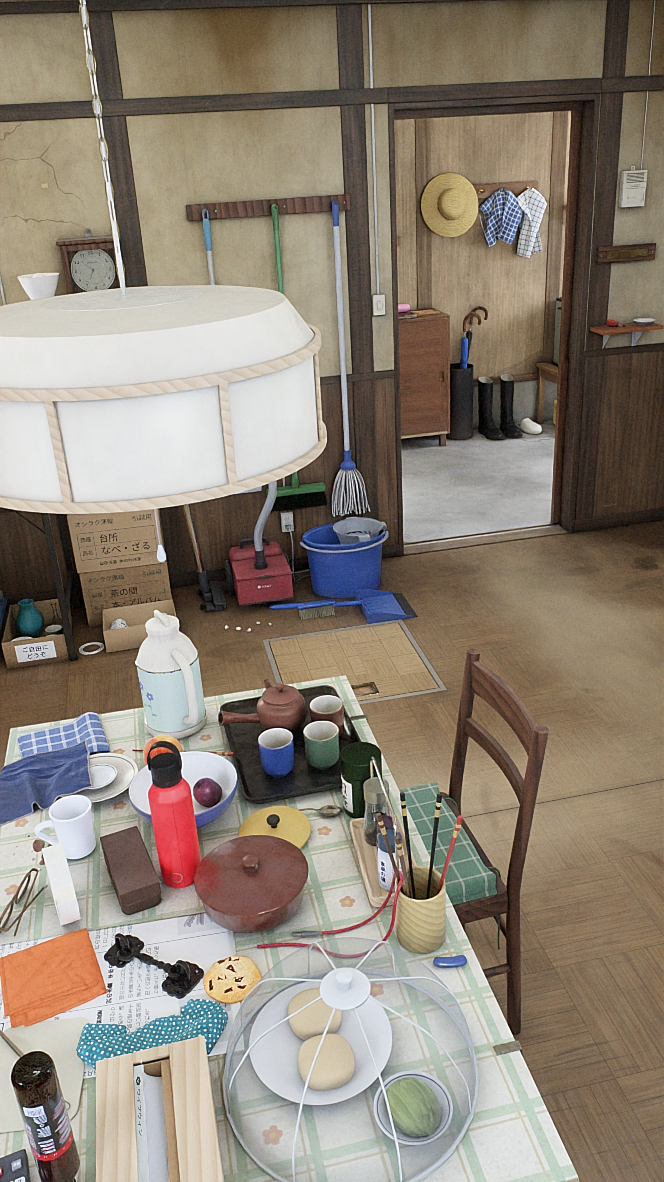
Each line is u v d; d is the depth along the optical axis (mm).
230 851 1601
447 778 3071
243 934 1526
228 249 3988
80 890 1639
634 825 2813
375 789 1651
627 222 4321
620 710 3382
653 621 3988
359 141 3921
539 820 2857
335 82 3815
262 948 1497
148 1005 1407
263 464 1127
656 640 3837
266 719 2003
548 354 6735
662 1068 2076
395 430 4490
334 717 1968
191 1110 1177
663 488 4955
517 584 4394
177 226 3906
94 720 2105
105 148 1136
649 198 4298
